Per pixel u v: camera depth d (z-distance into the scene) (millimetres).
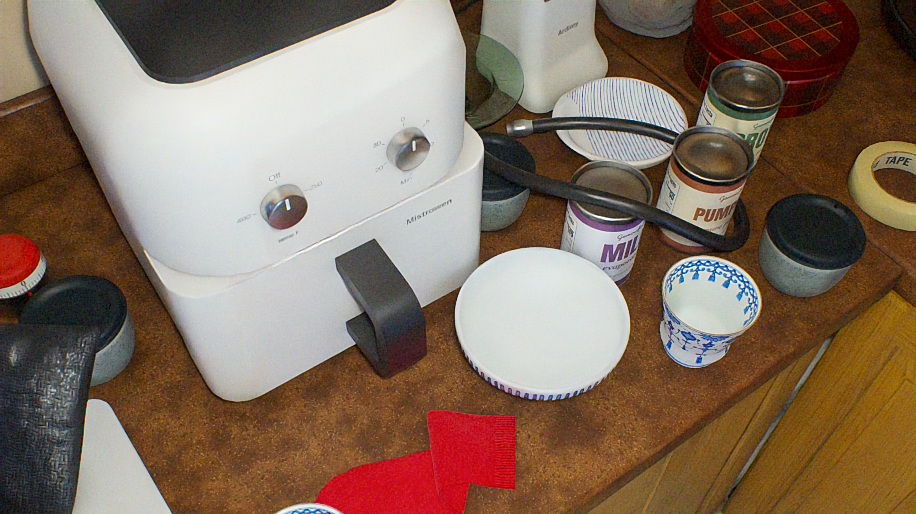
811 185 931
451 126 653
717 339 721
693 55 1016
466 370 786
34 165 909
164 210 566
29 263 786
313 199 606
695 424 762
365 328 730
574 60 994
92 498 690
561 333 796
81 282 747
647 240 882
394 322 647
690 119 995
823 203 811
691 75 1030
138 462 709
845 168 948
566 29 960
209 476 721
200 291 615
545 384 754
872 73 1047
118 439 722
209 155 538
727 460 1264
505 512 704
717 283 778
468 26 1099
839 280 804
